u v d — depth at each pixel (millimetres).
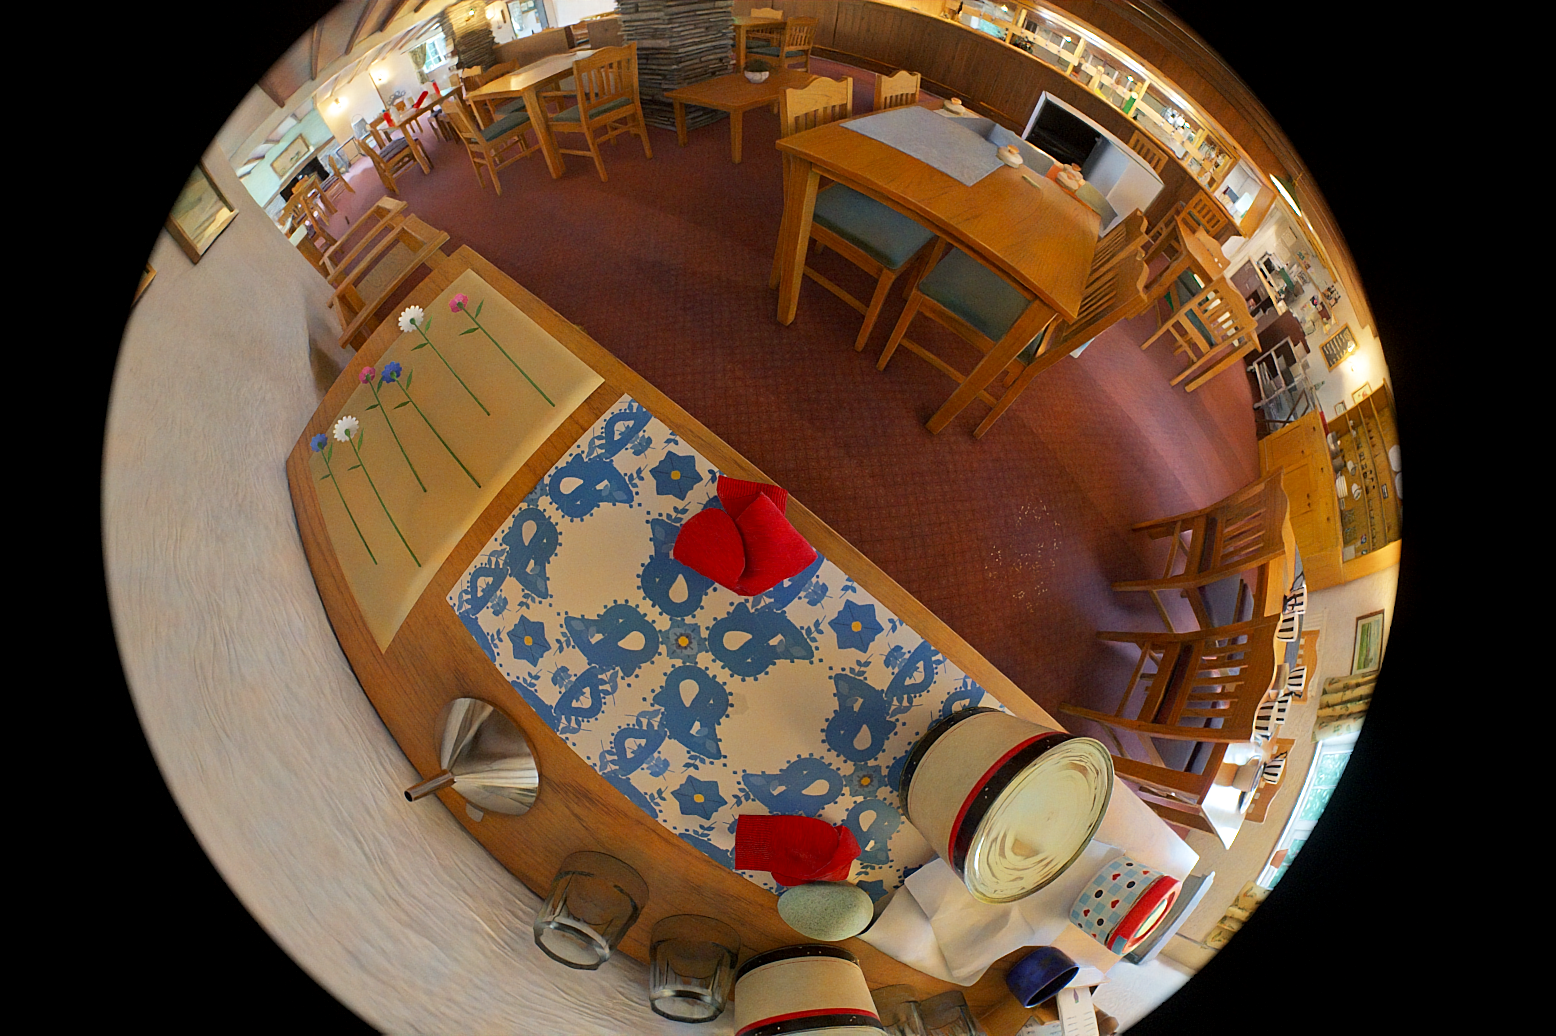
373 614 276
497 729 244
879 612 293
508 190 1749
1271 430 1423
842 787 255
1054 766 155
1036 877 130
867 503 1230
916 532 1208
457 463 319
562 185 1720
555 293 1453
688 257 1502
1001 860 139
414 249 741
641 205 1623
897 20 1777
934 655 284
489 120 2249
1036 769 154
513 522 305
